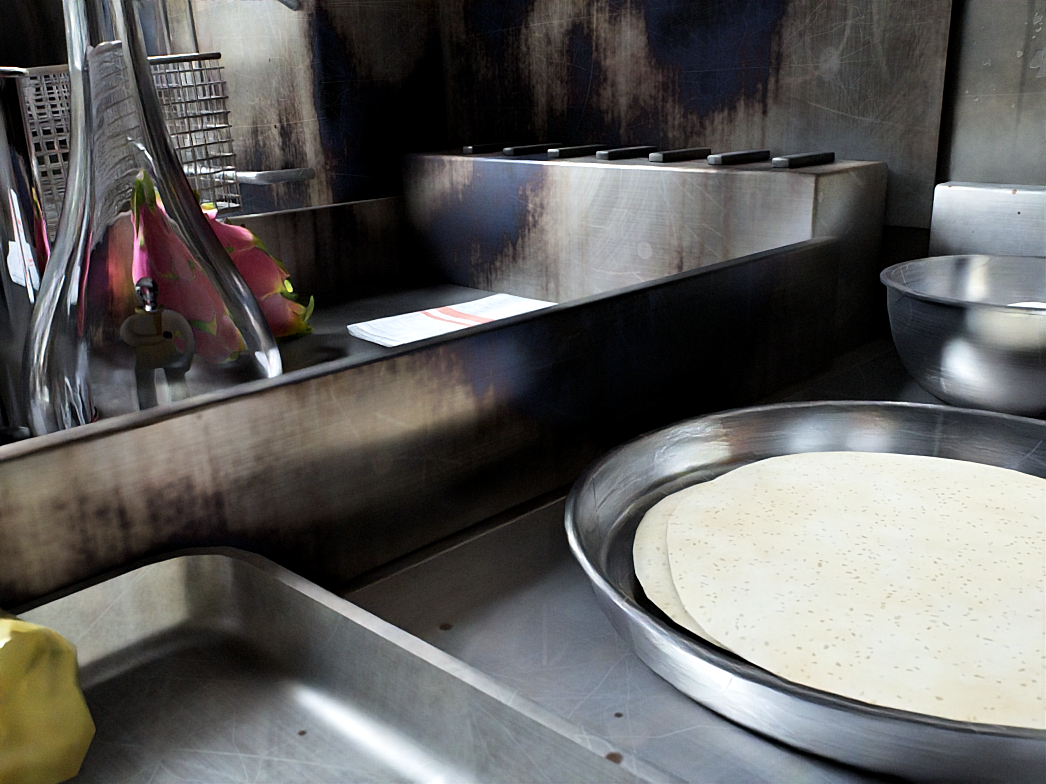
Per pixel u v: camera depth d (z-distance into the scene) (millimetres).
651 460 371
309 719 248
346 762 232
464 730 222
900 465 366
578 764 200
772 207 566
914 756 214
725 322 481
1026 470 376
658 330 442
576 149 708
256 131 859
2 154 407
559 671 267
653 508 347
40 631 222
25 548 260
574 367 406
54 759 218
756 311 499
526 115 812
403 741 235
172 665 273
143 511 282
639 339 434
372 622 246
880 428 400
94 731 230
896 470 361
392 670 238
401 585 315
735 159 613
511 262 731
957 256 510
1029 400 418
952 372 431
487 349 368
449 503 370
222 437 295
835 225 567
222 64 872
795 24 629
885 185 602
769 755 232
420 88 844
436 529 367
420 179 782
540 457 402
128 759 235
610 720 246
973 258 509
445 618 295
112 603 272
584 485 329
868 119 610
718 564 296
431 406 353
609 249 661
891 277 465
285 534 319
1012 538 307
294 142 822
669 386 457
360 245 784
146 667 272
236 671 269
